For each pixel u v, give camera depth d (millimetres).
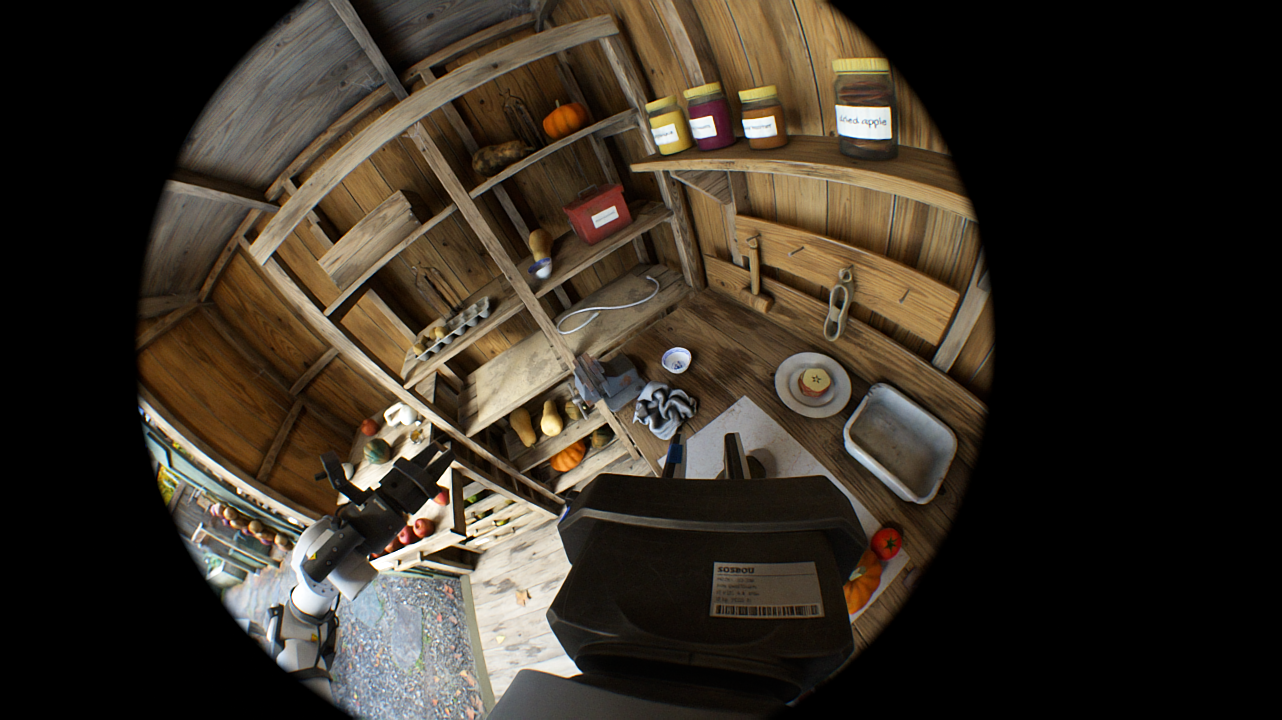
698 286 969
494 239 664
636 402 743
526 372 1066
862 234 352
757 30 257
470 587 1274
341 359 1078
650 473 1382
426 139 492
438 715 652
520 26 629
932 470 228
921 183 117
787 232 475
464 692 769
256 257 440
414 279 1041
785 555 51
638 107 588
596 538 79
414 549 717
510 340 1338
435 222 596
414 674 878
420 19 449
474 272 1115
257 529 600
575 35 440
